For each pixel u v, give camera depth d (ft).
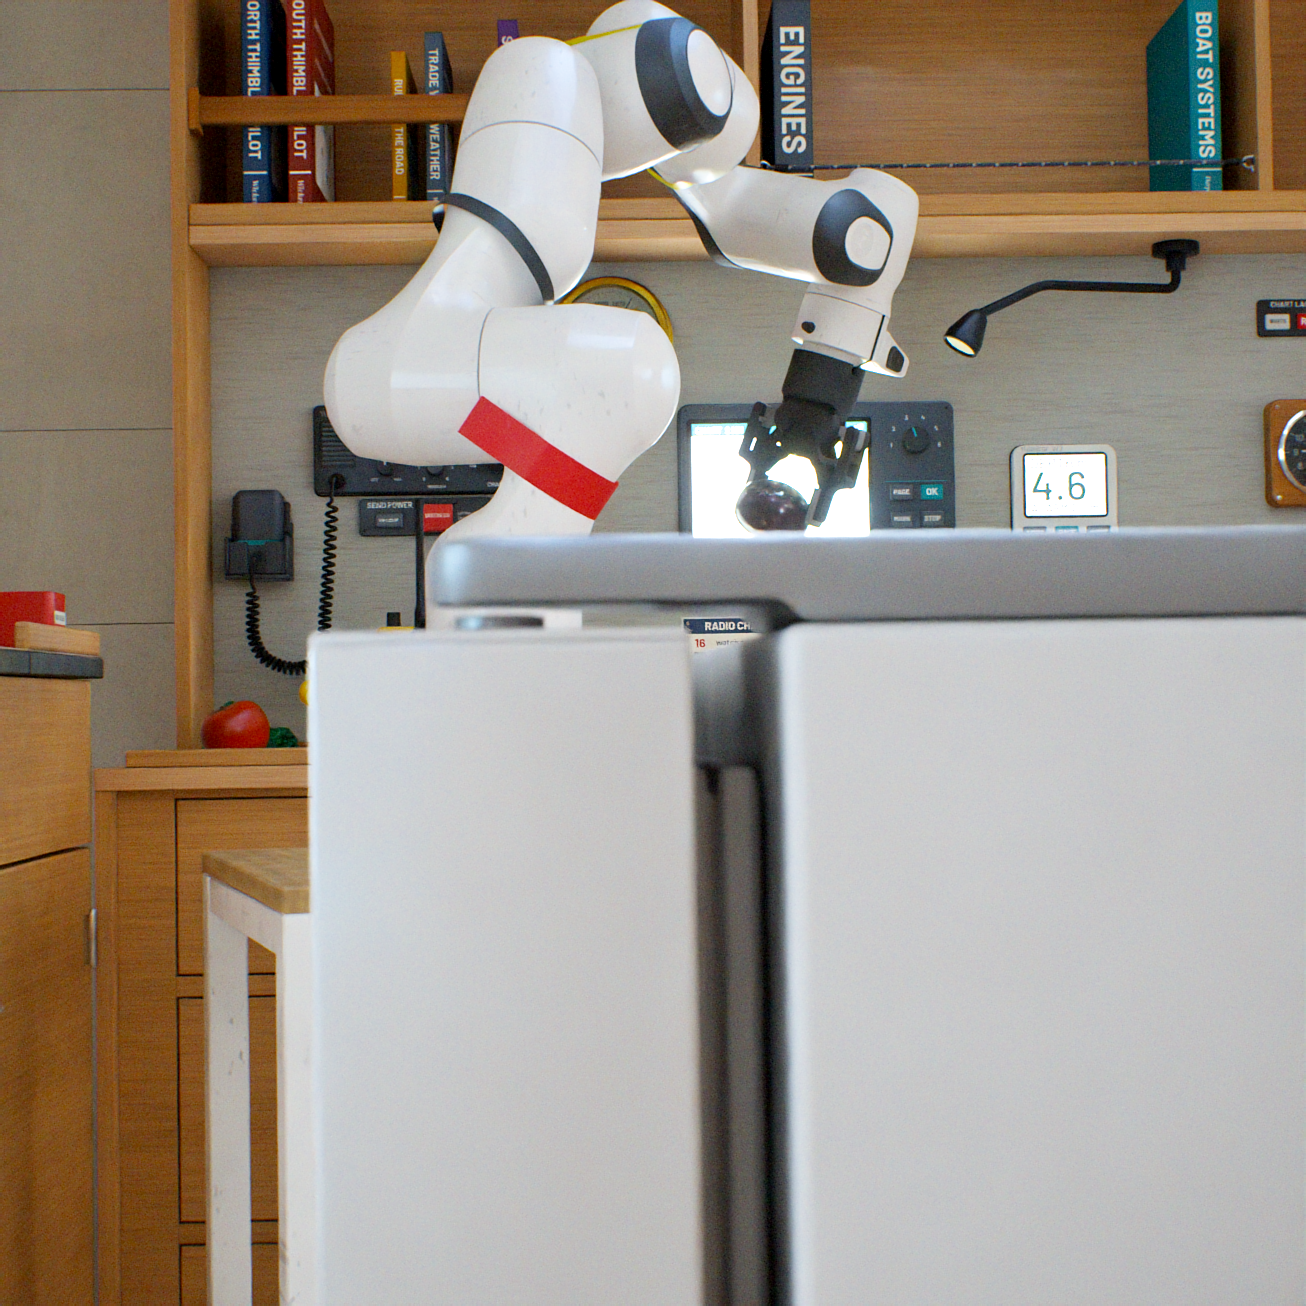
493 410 4.876
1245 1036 0.757
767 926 0.815
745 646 0.868
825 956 0.746
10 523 8.400
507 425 4.865
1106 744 0.756
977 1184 0.747
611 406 4.850
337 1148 0.730
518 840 0.739
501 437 4.868
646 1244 0.738
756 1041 0.795
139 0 8.475
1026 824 0.753
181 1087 6.386
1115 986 0.754
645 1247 0.737
